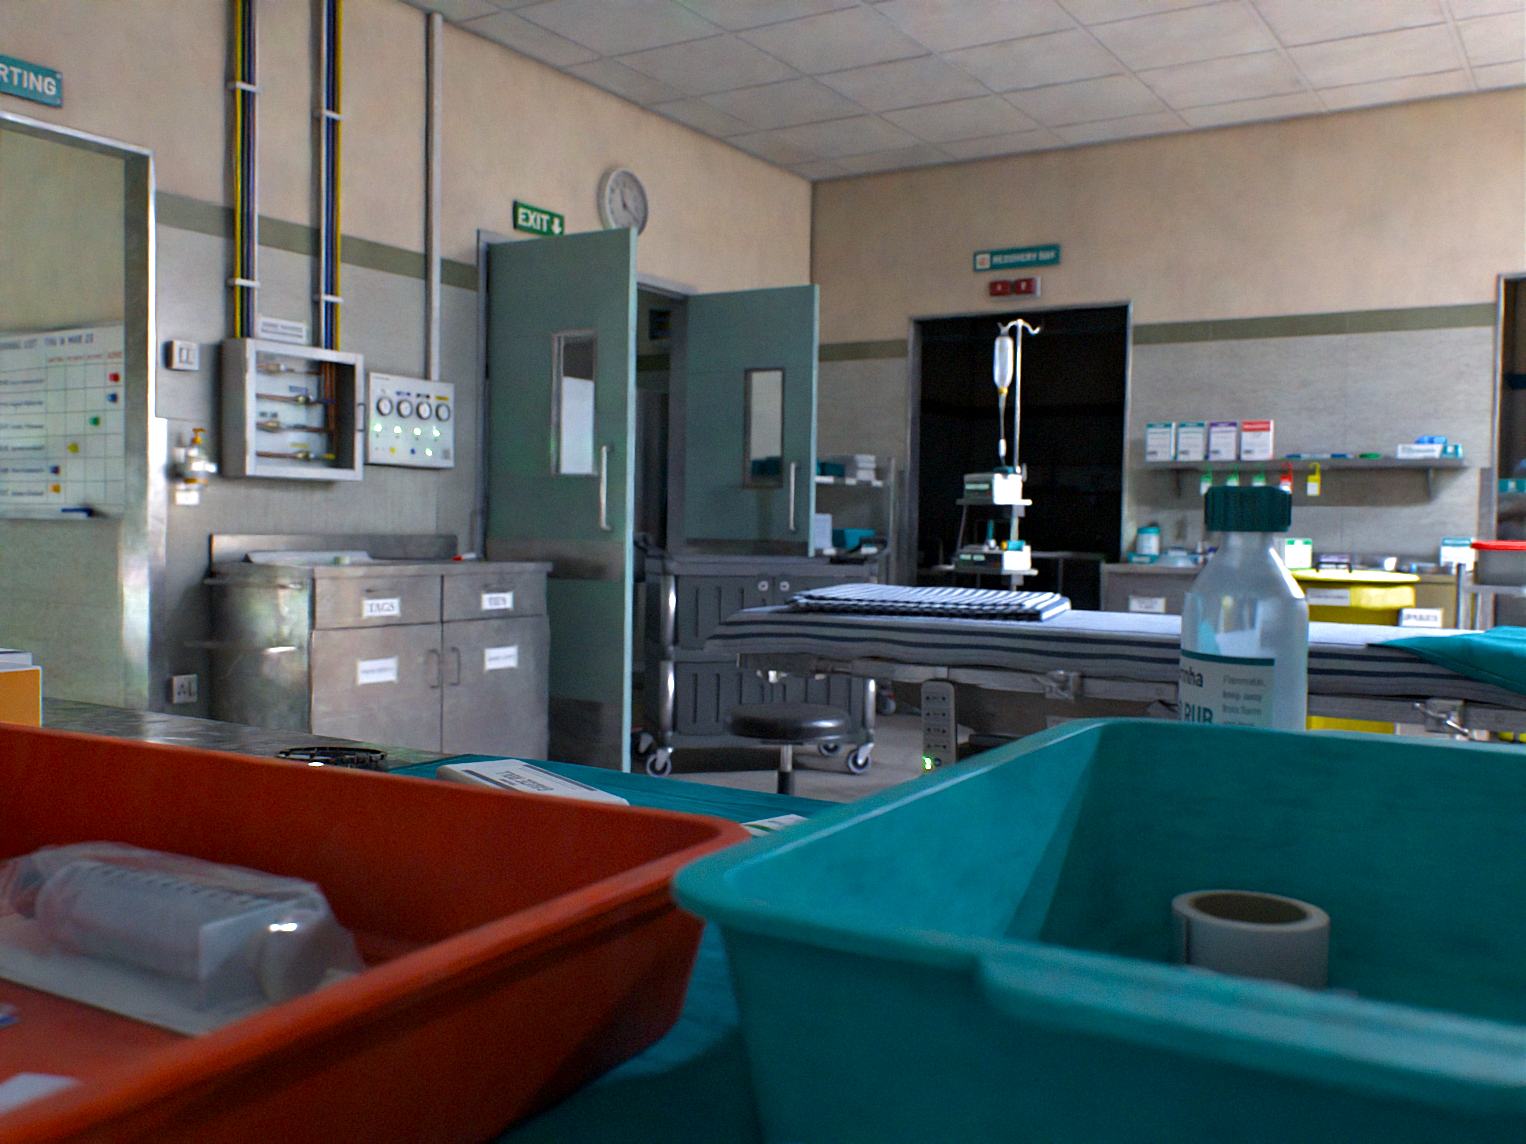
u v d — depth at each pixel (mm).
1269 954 475
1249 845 555
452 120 5337
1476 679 2066
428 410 5179
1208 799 565
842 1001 288
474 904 501
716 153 6857
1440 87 5870
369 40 4978
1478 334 5935
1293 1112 244
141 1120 254
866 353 7496
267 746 995
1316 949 480
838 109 6331
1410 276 6075
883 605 2641
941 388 11042
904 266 7371
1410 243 6073
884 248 7432
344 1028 298
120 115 4178
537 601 5108
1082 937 525
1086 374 11016
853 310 7539
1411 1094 209
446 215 5327
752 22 5252
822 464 6907
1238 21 5153
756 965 298
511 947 335
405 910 515
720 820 466
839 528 7607
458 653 4721
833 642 2642
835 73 5818
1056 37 5354
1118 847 569
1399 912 525
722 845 430
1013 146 6894
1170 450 6468
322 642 4268
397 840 522
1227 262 6487
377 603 4455
